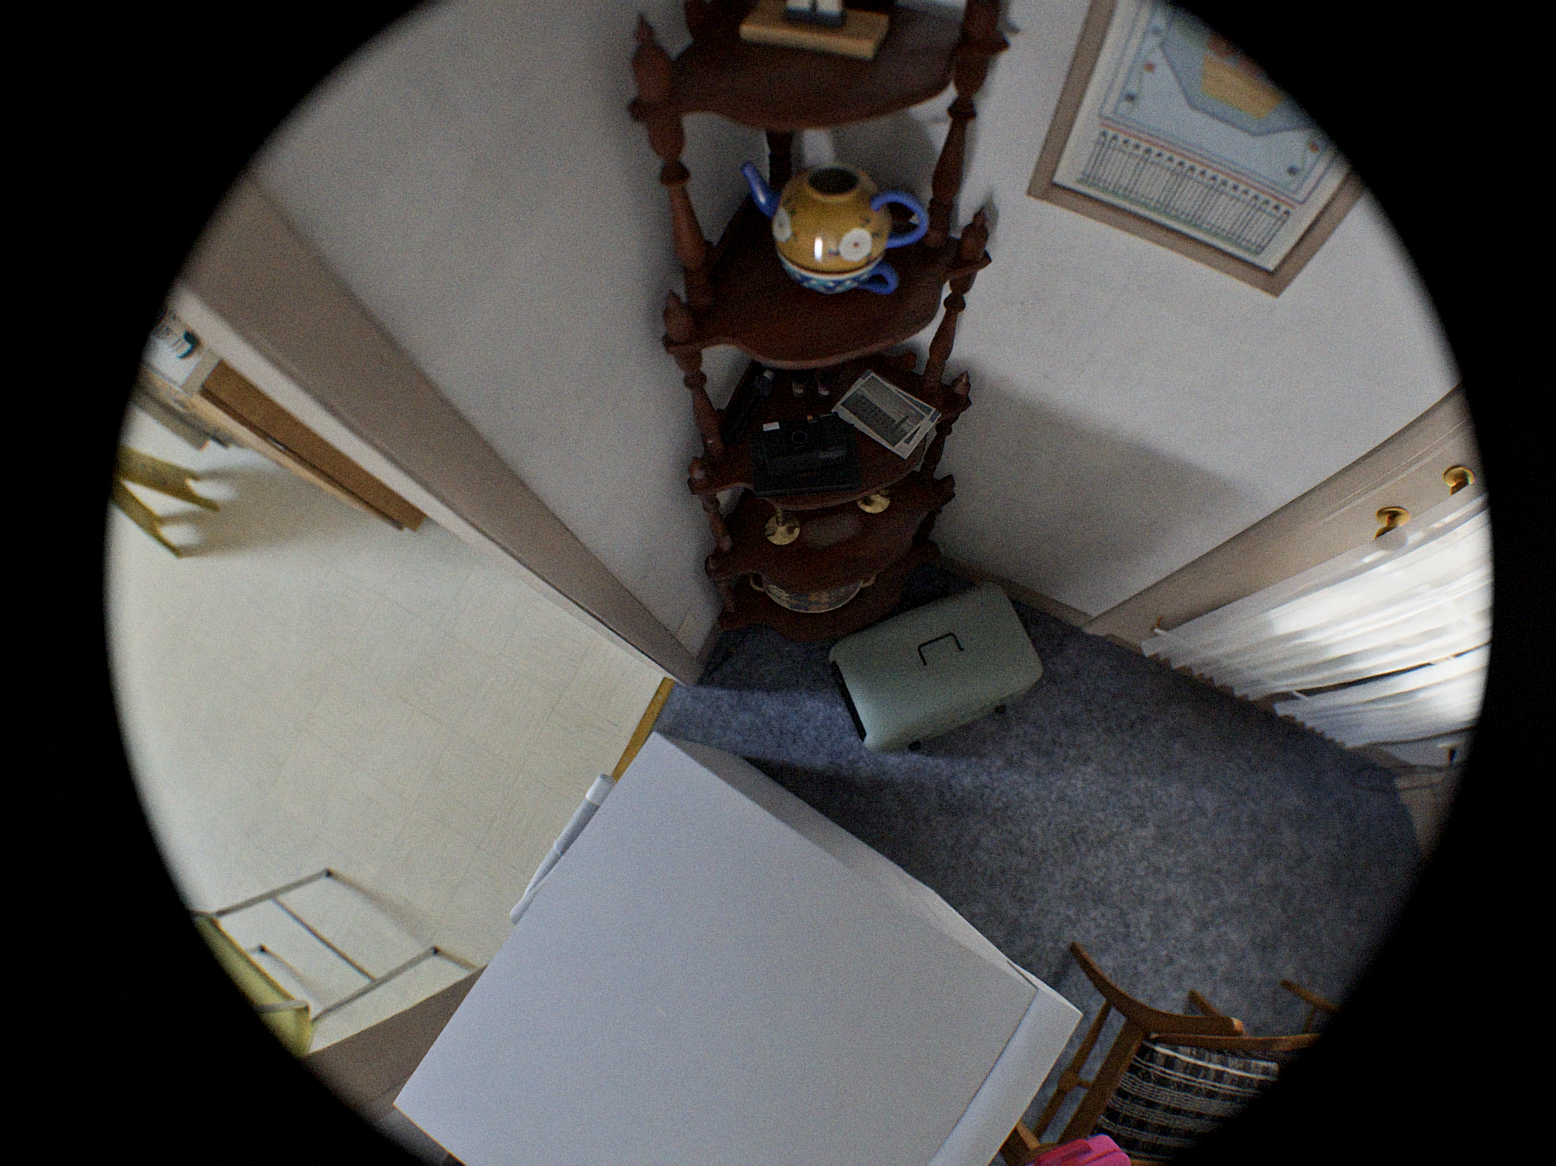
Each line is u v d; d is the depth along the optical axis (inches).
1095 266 28.40
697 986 26.78
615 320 25.50
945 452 49.14
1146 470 39.97
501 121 15.58
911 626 55.97
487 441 21.37
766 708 64.65
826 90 18.48
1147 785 61.44
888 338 27.55
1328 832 59.05
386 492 60.94
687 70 19.02
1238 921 56.73
